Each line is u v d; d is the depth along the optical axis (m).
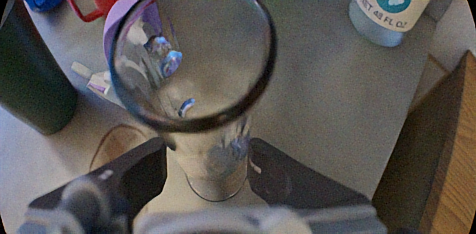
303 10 0.316
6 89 0.158
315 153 0.227
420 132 0.365
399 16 0.246
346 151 0.228
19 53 0.157
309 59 0.278
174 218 0.057
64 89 0.224
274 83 0.263
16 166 0.216
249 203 0.207
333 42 0.291
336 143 0.232
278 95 0.256
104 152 0.226
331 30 0.300
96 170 0.101
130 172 0.108
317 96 0.256
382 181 0.412
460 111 0.253
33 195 0.204
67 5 0.327
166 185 0.213
